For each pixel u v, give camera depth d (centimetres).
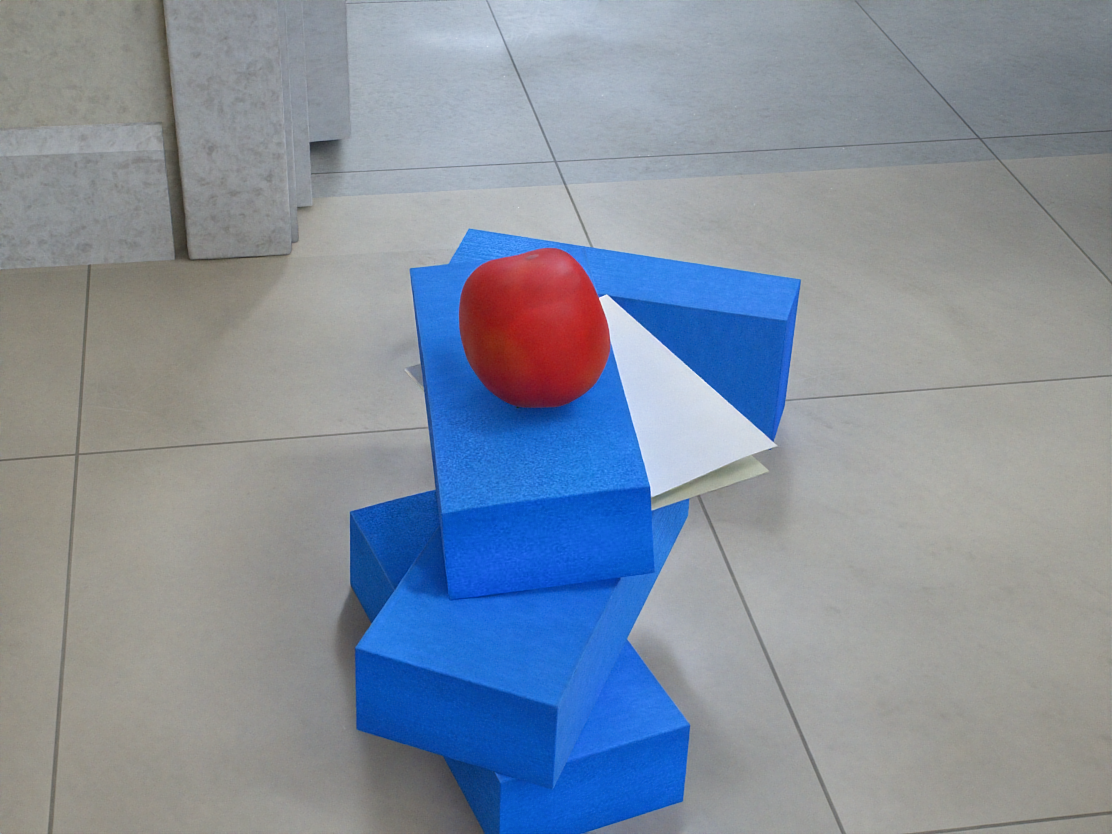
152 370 94.1
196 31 96.2
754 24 138.9
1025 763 71.6
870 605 79.6
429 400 69.2
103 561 80.5
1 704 72.6
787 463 88.7
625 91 127.2
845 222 111.0
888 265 106.5
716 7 141.8
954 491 87.1
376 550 74.9
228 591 79.0
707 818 68.5
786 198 113.6
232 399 92.0
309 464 87.3
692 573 81.1
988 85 130.0
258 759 70.4
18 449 87.7
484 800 66.5
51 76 97.9
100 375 93.5
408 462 87.7
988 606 79.8
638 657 69.9
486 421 67.8
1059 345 99.2
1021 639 78.0
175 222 104.3
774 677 75.3
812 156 119.0
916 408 93.3
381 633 64.3
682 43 135.2
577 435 66.7
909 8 142.7
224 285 102.0
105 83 98.6
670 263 89.3
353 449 88.5
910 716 73.6
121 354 95.3
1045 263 107.2
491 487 64.4
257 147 100.7
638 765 66.8
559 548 65.2
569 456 65.6
